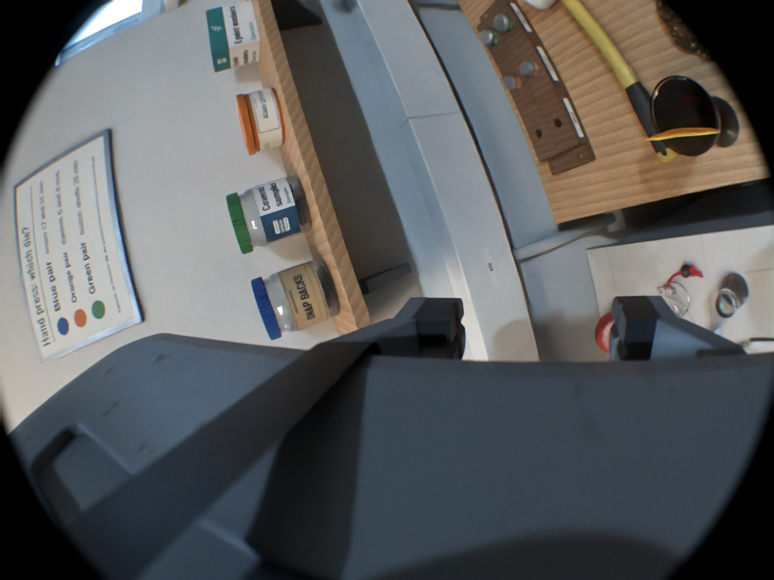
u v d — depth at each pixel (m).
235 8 0.359
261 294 0.375
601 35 0.287
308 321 0.400
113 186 0.405
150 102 0.422
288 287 0.383
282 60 0.343
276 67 0.341
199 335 0.454
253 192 0.376
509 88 0.459
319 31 0.504
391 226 0.538
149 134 0.425
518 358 0.548
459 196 0.519
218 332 0.462
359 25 0.508
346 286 0.365
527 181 0.618
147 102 0.420
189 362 0.062
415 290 0.548
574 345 0.649
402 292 0.542
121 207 0.415
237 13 0.362
